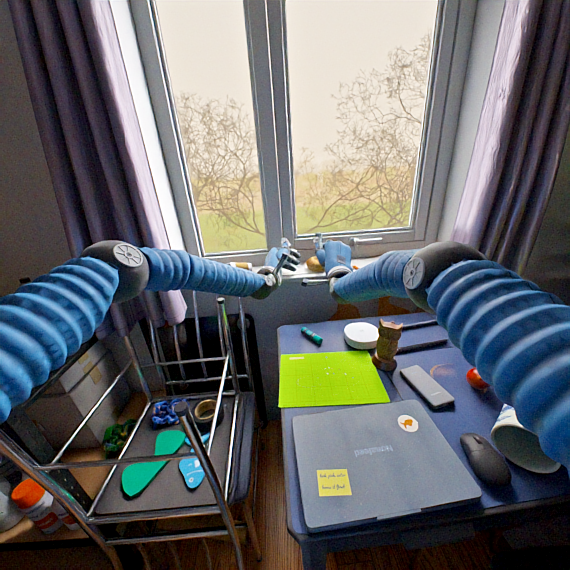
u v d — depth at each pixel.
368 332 0.874
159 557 0.828
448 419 0.593
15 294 0.276
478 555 0.853
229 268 0.635
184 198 1.054
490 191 0.814
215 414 0.630
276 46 0.874
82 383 0.931
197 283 0.550
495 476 0.449
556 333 0.183
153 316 0.851
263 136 0.981
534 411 0.180
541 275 1.169
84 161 0.659
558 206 1.033
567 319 0.195
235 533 0.664
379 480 0.465
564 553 0.506
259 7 0.821
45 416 0.898
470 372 0.655
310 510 0.428
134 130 0.726
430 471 0.473
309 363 0.801
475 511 0.427
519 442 0.524
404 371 0.725
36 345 0.260
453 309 0.271
